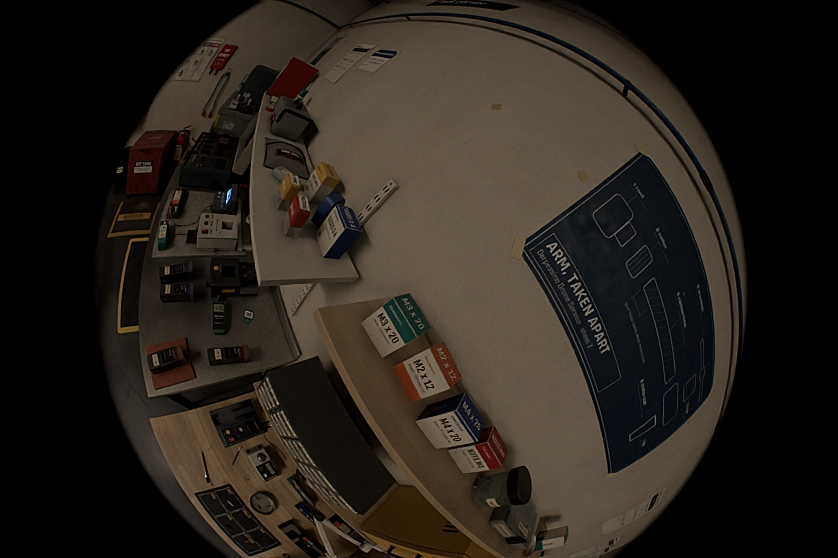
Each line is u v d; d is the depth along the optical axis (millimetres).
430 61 352
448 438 238
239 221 735
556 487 265
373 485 315
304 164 520
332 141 558
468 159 350
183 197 439
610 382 237
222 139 575
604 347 249
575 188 258
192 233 475
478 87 309
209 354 391
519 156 300
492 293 352
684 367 123
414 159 408
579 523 177
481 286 361
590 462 232
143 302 205
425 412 273
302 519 333
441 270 398
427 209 403
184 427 227
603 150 210
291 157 448
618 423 213
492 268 349
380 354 291
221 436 344
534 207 302
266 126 456
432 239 402
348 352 251
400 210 434
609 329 245
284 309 736
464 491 220
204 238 489
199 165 468
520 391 331
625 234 218
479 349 369
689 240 119
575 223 267
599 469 212
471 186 354
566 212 273
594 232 251
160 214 312
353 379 232
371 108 466
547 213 291
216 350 420
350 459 330
